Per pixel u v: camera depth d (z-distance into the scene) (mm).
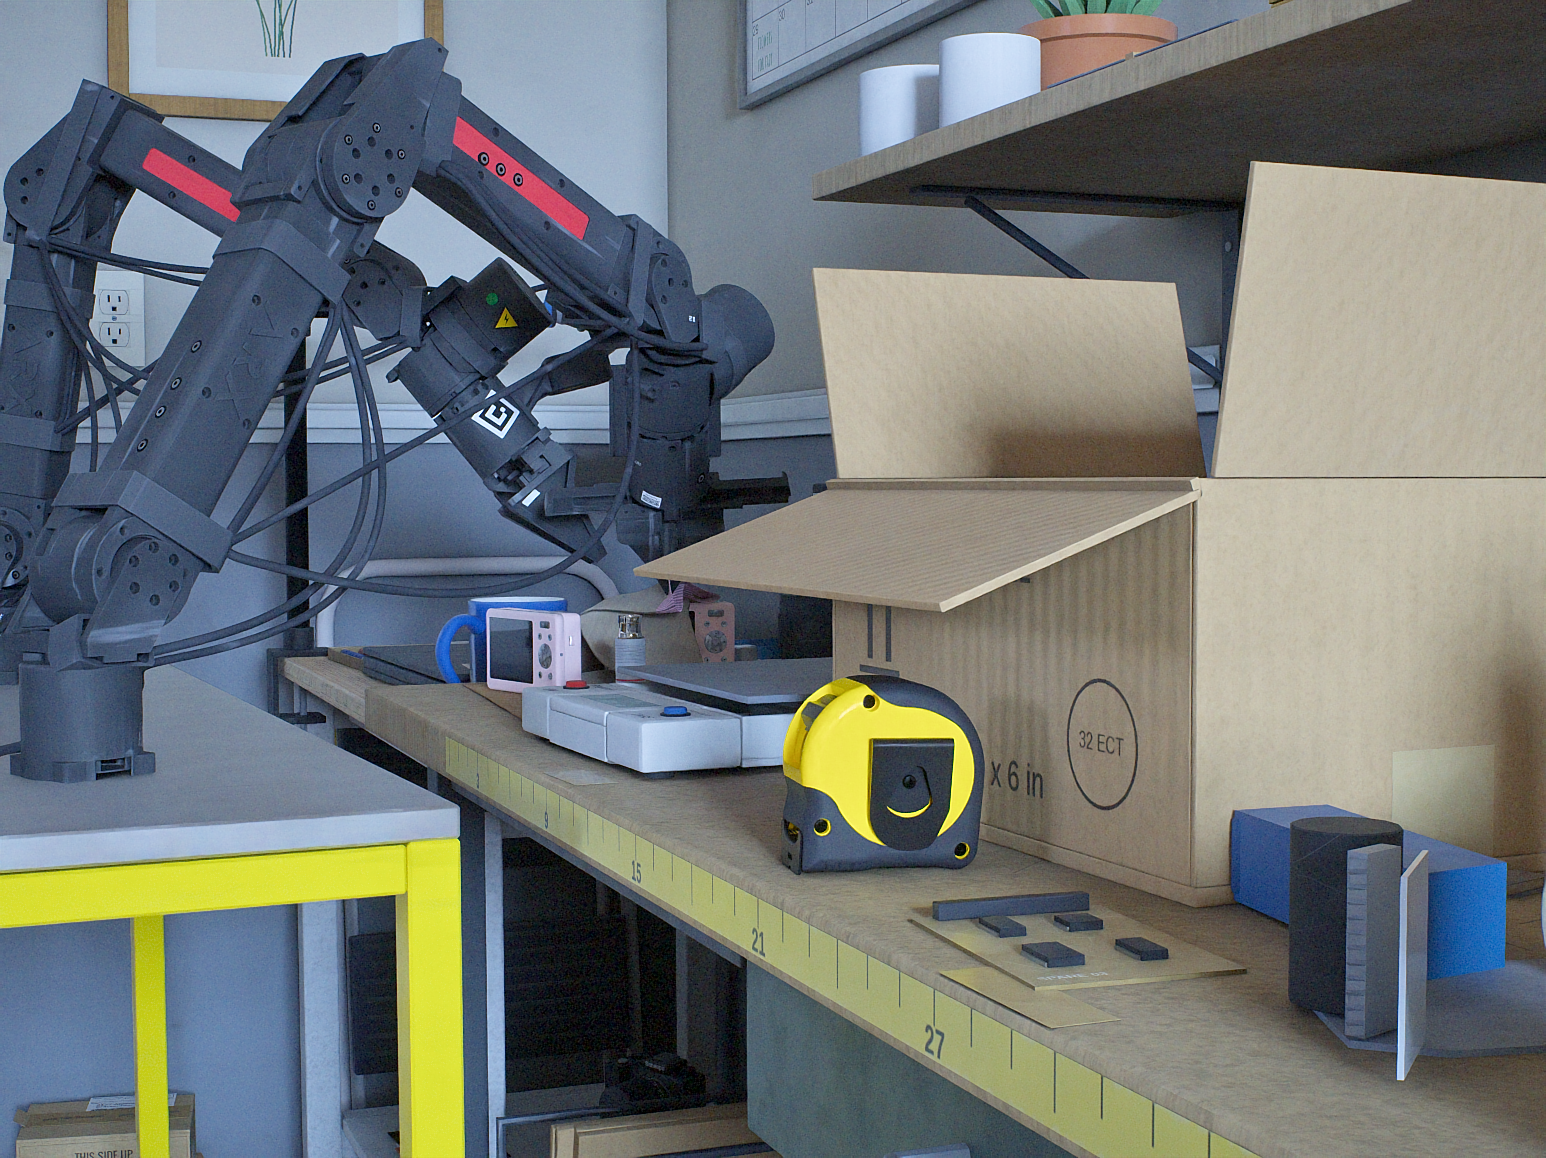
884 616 941
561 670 1410
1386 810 753
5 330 1528
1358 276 715
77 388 1565
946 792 785
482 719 1311
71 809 948
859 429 1002
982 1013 600
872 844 785
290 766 1092
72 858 888
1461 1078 513
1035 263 1804
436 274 2628
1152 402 1073
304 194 1132
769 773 1063
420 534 2635
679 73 2679
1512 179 1245
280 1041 2599
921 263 2018
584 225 1301
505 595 2679
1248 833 714
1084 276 1465
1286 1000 593
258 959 2585
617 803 966
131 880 900
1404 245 719
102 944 2516
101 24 2468
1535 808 782
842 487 973
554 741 1158
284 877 928
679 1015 2548
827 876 785
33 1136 2317
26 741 1045
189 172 1509
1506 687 773
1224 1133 484
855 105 2157
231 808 950
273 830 924
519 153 1255
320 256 1141
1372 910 540
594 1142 1358
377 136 1151
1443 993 591
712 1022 2536
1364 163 1315
